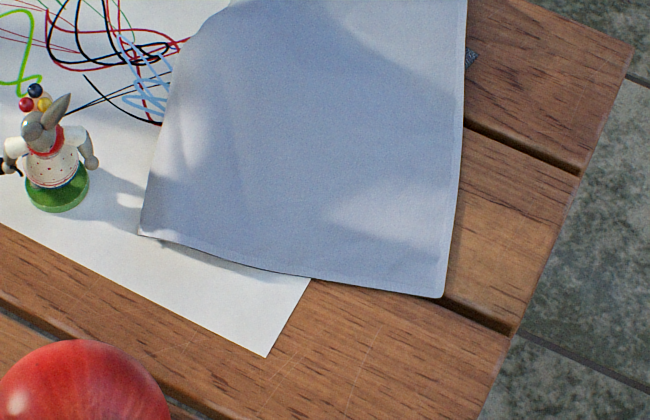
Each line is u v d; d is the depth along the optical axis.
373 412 0.423
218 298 0.445
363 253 0.458
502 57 0.518
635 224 1.327
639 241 1.315
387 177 0.476
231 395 0.424
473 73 0.512
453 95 0.497
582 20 1.497
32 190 0.461
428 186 0.476
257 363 0.432
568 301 1.268
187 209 0.446
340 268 0.454
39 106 0.418
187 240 0.442
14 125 0.485
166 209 0.446
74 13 0.521
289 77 0.474
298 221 0.462
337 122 0.480
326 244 0.459
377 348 0.437
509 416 1.191
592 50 0.524
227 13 0.466
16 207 0.463
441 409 0.425
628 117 1.413
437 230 0.465
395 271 0.454
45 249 0.453
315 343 0.437
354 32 0.512
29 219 0.460
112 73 0.503
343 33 0.513
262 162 0.465
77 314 0.439
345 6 0.513
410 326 0.443
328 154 0.475
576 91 0.510
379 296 0.449
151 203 0.452
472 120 0.500
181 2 0.527
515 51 0.521
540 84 0.511
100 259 0.452
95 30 0.516
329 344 0.437
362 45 0.511
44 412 0.341
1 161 0.443
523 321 1.252
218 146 0.456
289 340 0.437
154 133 0.486
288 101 0.472
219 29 0.461
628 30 1.493
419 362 0.435
